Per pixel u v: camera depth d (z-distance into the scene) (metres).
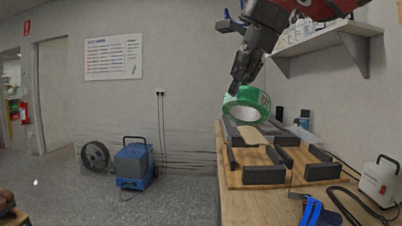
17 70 5.602
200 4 2.132
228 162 0.786
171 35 2.221
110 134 2.491
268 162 0.771
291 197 0.522
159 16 2.191
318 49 0.985
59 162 2.570
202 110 2.344
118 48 2.281
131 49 2.272
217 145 1.050
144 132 2.446
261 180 0.588
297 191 0.555
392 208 0.355
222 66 2.241
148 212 1.674
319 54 0.989
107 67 2.331
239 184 0.604
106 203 1.743
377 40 0.516
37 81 2.619
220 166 0.781
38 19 2.292
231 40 2.181
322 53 0.954
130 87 2.362
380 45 0.504
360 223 0.345
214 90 2.294
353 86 0.698
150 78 2.326
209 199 1.930
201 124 2.373
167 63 2.281
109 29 2.257
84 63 2.344
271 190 0.578
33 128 2.609
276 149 0.843
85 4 2.215
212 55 2.228
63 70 3.226
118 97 2.396
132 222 1.506
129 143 2.360
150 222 1.531
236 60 0.379
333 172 0.566
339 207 0.426
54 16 2.270
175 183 2.265
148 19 2.205
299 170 0.674
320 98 1.004
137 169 1.924
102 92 2.402
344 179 0.560
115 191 1.991
